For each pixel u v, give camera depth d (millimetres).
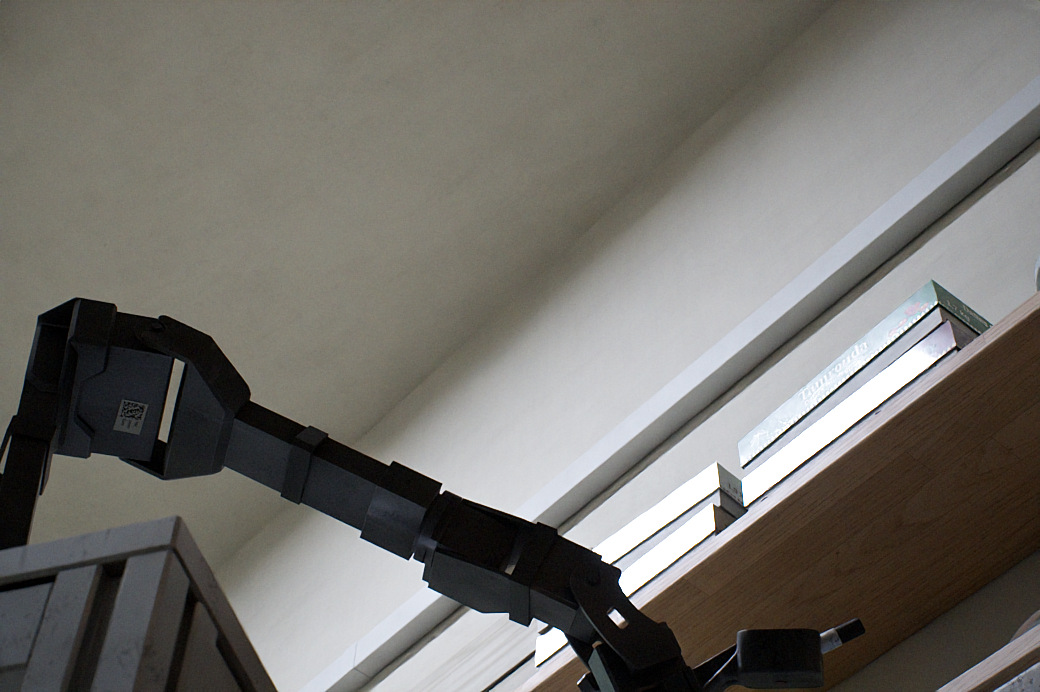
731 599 1699
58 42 2694
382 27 2670
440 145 2793
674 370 2397
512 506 2551
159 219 2887
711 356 2262
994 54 2201
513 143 2788
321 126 2776
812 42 2619
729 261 2446
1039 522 1630
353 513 1081
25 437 1012
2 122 2782
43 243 2921
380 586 2753
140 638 527
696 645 1738
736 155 2610
